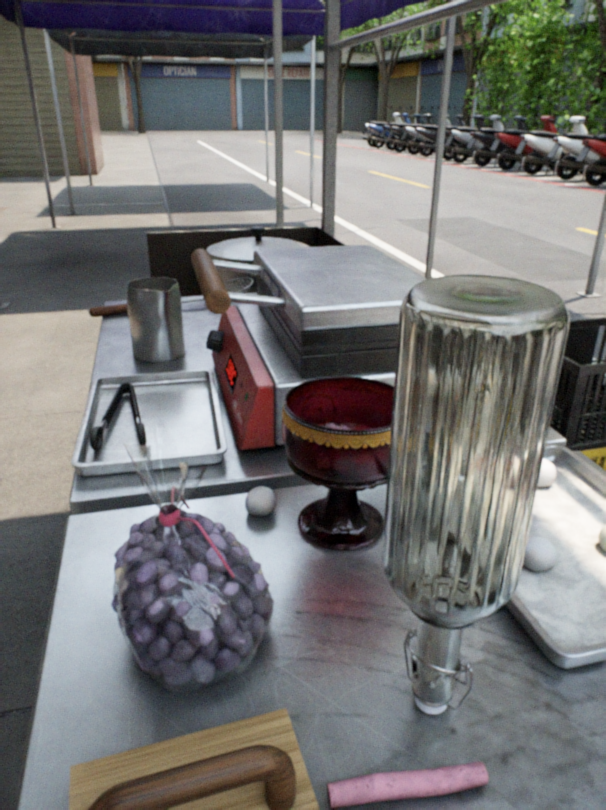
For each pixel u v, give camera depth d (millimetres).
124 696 452
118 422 840
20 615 1576
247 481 720
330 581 563
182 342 1067
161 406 886
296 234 1915
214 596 447
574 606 530
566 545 605
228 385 875
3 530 1893
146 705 446
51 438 2421
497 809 381
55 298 4201
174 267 1870
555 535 619
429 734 426
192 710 442
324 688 460
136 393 926
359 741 421
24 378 2957
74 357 3209
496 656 487
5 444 2376
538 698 453
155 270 1861
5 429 2487
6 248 5687
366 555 596
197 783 331
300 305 706
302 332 718
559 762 409
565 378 1727
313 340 725
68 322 3732
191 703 447
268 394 729
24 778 397
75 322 3733
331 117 1747
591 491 691
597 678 469
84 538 618
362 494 691
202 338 1158
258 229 1610
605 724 434
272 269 862
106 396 916
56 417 2586
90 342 3415
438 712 439
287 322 791
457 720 436
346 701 450
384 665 479
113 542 613
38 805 381
